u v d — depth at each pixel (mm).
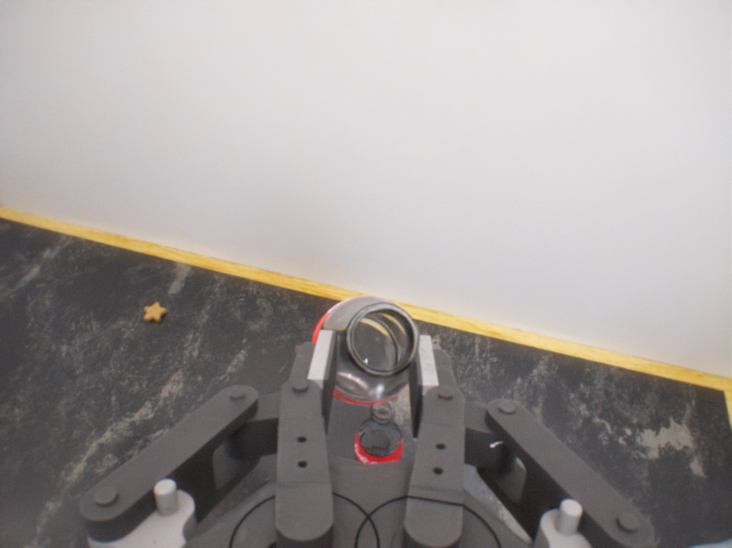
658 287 642
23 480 574
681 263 605
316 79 558
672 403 693
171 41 568
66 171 779
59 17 579
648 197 554
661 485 612
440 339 750
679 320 672
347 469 127
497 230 645
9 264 802
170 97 626
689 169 517
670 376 726
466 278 721
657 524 579
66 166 771
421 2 471
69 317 739
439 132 567
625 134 511
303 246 762
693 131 488
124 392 663
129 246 848
